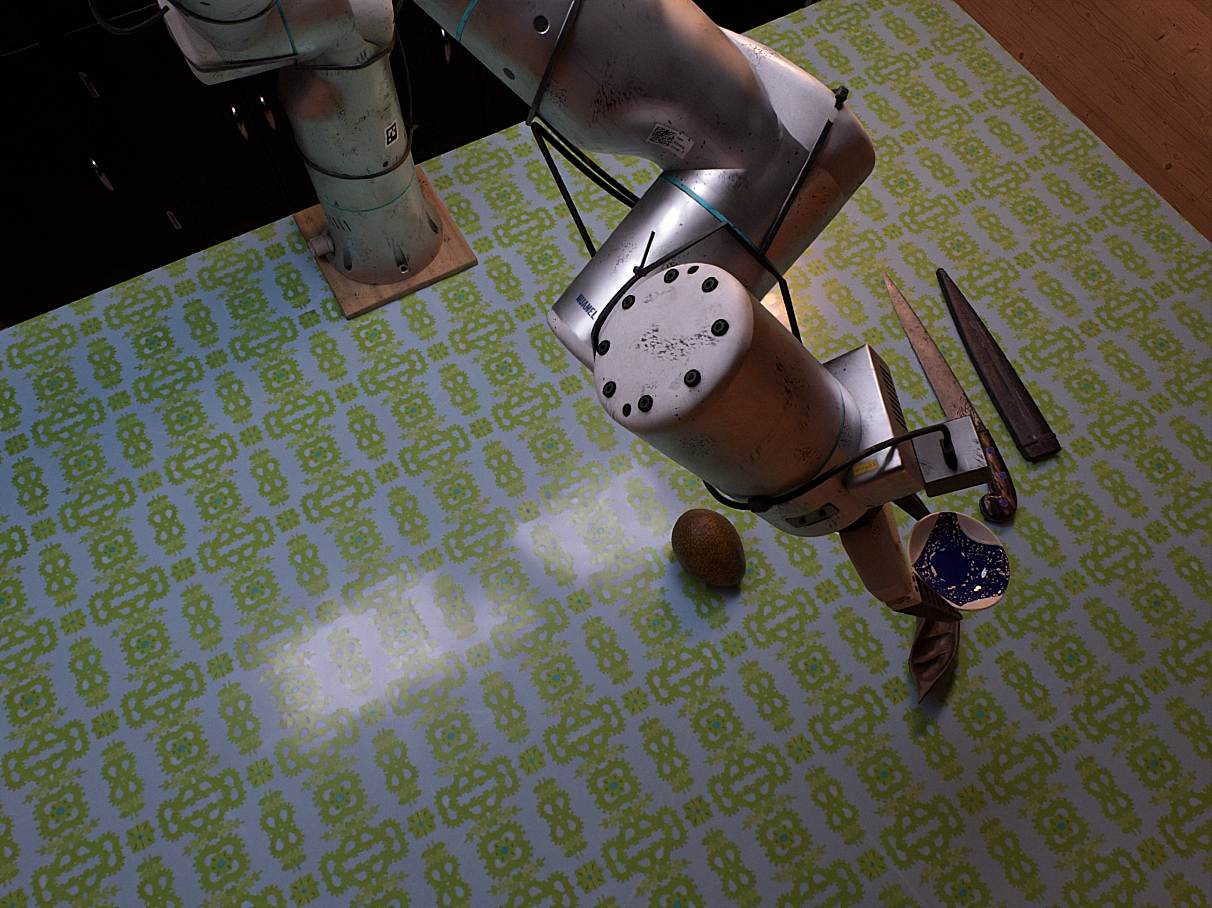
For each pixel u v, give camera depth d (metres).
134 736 0.932
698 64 0.485
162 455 1.069
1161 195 1.239
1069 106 1.305
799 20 1.388
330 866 0.880
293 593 0.997
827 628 0.981
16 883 0.873
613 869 0.879
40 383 1.111
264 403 1.099
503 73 0.510
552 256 1.195
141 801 0.905
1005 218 1.223
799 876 0.876
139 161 1.918
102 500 1.044
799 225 0.522
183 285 1.174
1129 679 0.958
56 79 1.684
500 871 0.878
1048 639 0.976
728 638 0.976
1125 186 1.247
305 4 0.817
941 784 0.913
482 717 0.940
